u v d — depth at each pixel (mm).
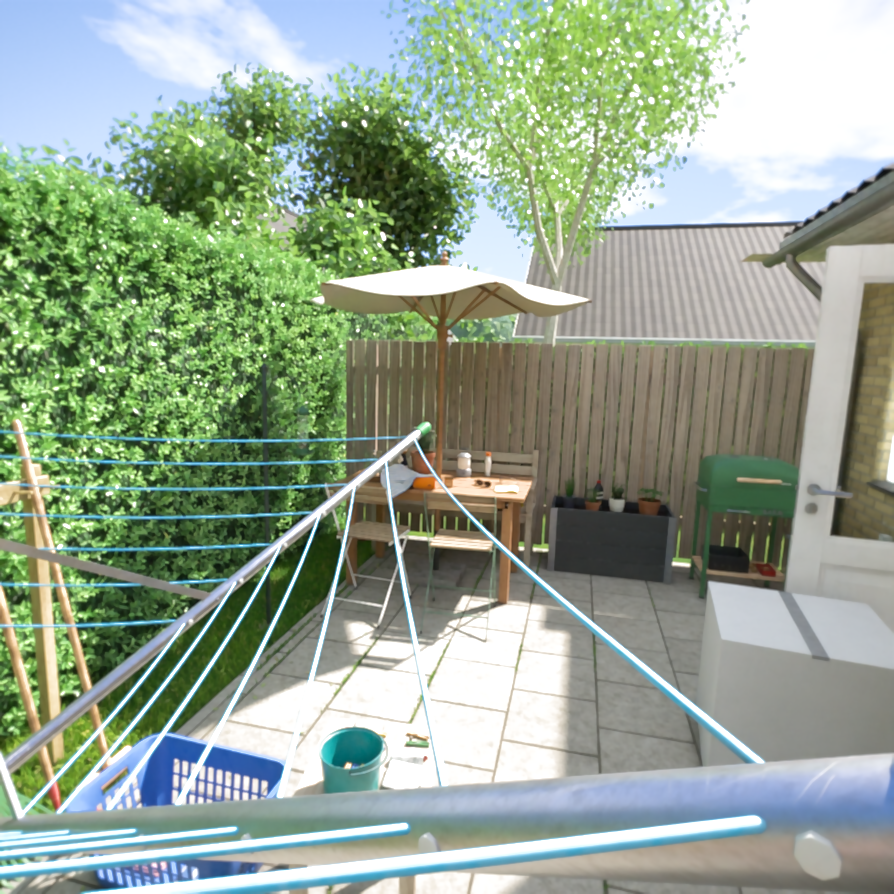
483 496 3235
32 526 2041
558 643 3266
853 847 115
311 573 4164
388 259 6443
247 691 2708
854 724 1940
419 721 2519
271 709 2575
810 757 2002
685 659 3125
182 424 3183
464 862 119
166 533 3036
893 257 2333
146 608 2936
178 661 2936
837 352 2441
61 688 2509
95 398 2670
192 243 3143
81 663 2035
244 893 114
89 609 2655
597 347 4561
